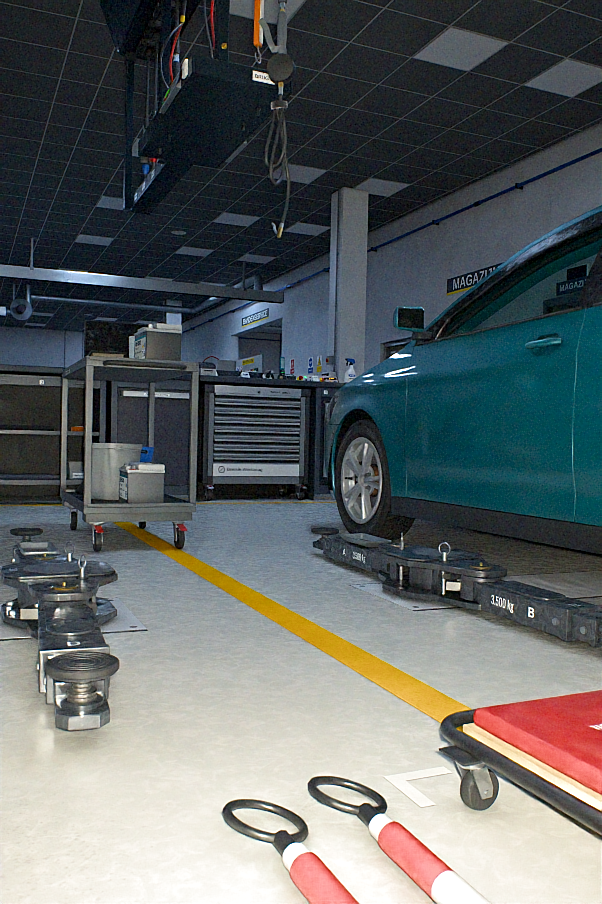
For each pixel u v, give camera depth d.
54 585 1.992
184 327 23.596
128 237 13.548
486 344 3.052
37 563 2.290
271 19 6.318
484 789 1.105
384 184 10.382
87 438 3.422
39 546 2.812
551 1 5.954
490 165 9.576
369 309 12.871
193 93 3.121
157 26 4.339
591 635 1.951
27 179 10.523
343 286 10.578
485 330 3.076
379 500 3.844
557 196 8.804
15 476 5.848
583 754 1.004
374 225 12.420
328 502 6.475
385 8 6.119
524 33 6.440
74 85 7.624
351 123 8.408
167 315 19.607
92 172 10.190
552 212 8.878
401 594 2.604
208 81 3.011
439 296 10.982
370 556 3.016
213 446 6.345
